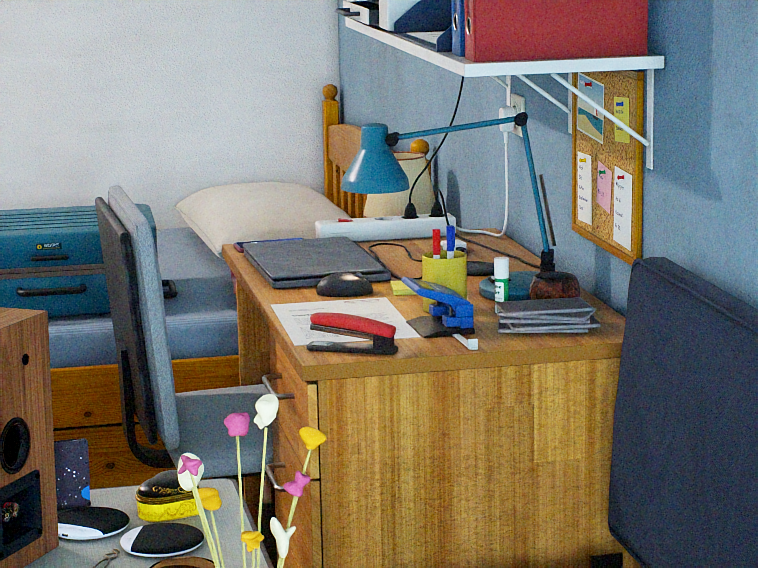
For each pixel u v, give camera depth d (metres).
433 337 3.105
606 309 3.272
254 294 3.443
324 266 3.544
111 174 5.675
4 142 5.589
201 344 4.558
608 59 2.954
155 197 5.718
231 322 4.565
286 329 3.174
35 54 5.553
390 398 2.988
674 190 2.975
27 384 2.102
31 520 2.135
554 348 3.027
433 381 2.997
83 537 2.196
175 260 5.230
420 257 3.731
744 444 2.420
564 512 3.094
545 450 3.063
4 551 2.072
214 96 5.690
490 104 4.037
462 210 4.342
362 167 3.382
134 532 2.190
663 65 2.975
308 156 5.790
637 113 3.089
